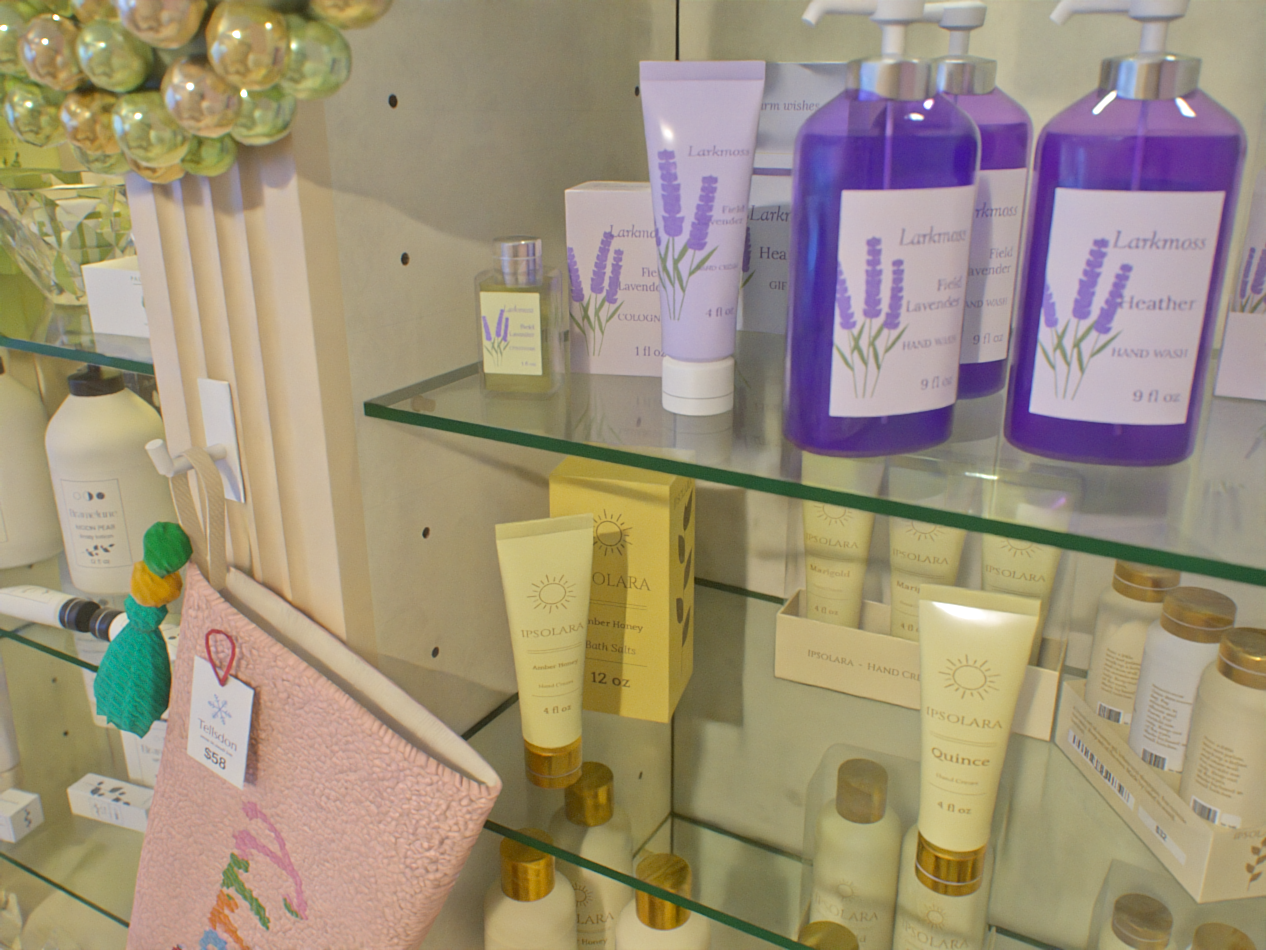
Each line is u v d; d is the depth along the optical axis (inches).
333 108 19.08
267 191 19.07
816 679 27.18
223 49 15.61
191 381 21.93
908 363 16.99
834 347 16.81
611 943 28.62
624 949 24.60
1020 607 18.66
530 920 25.09
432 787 19.73
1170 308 16.06
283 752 21.51
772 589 32.19
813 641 26.89
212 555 21.53
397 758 19.83
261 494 21.92
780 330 25.78
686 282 18.94
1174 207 15.58
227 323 20.62
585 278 21.88
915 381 17.14
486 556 25.26
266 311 20.25
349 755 20.44
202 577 21.57
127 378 36.95
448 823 19.93
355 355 20.55
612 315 22.01
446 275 22.40
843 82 23.46
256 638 20.81
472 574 24.91
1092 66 24.00
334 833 21.20
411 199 21.14
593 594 25.19
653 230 21.27
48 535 34.42
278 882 23.16
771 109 24.25
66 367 46.59
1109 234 15.92
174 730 23.38
